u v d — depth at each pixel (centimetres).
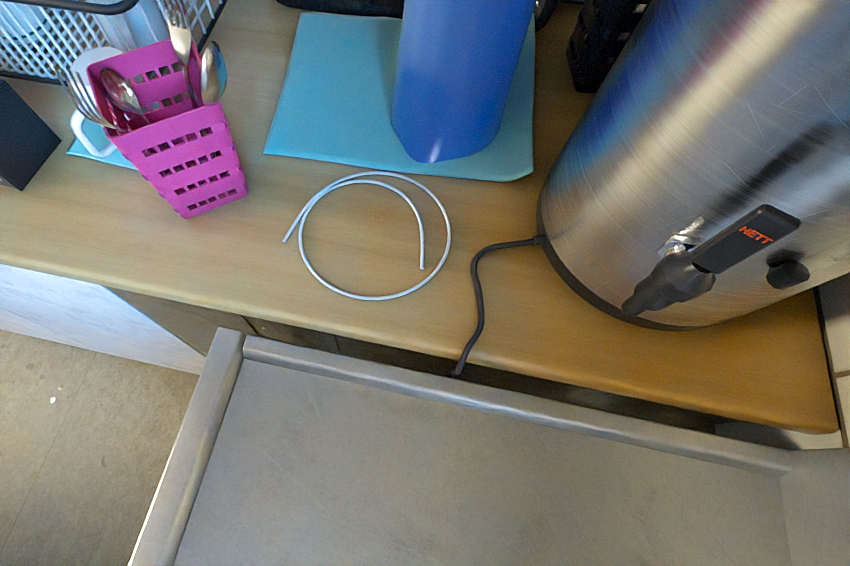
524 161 47.8
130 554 114.9
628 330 41.8
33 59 55.2
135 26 49.6
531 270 44.6
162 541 38.7
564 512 40.3
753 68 21.4
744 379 39.8
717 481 41.1
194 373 122.5
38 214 48.5
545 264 44.8
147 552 38.4
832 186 22.3
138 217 48.1
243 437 43.5
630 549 39.1
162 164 39.3
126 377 133.7
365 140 51.1
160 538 38.8
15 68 53.2
